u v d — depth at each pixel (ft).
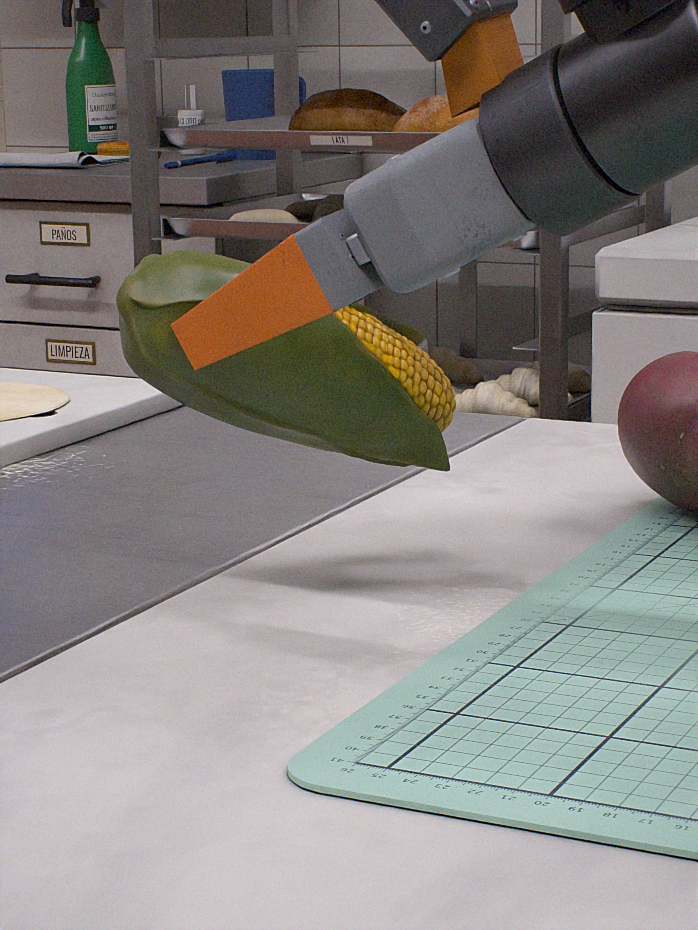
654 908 1.610
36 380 3.776
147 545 2.737
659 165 2.106
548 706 2.052
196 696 2.126
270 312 2.238
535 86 2.126
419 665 2.215
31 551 2.716
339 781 1.861
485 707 2.052
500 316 9.258
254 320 2.259
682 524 2.766
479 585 2.520
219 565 2.634
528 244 6.845
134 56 7.303
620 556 2.609
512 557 2.647
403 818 1.796
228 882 1.670
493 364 8.144
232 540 2.756
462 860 1.705
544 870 1.683
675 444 2.693
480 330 9.318
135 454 3.307
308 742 1.987
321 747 1.947
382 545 2.717
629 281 6.583
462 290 8.211
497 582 2.532
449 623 2.365
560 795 1.819
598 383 6.706
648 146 2.082
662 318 6.559
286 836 1.761
